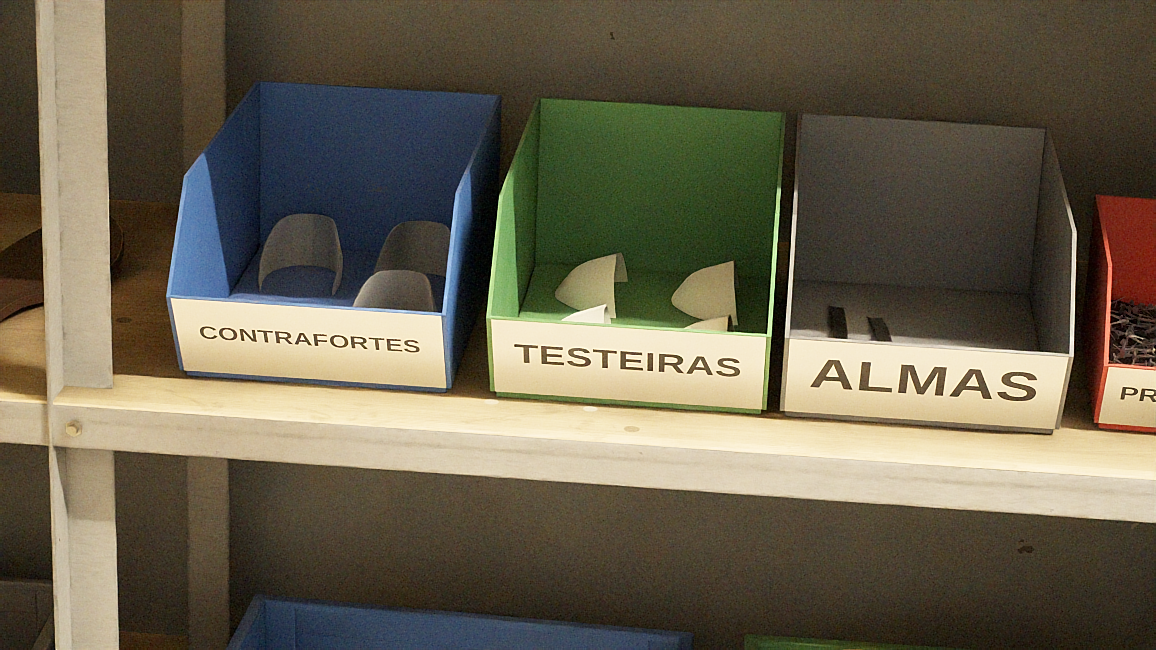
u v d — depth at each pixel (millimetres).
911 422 2093
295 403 2088
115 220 2373
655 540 2656
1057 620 2648
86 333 2087
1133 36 2448
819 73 2485
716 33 2480
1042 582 2635
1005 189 2330
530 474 2058
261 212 2396
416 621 2484
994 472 2024
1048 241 2226
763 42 2479
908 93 2484
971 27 2458
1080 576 2630
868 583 2652
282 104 2360
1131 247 2250
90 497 2134
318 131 2366
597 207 2367
